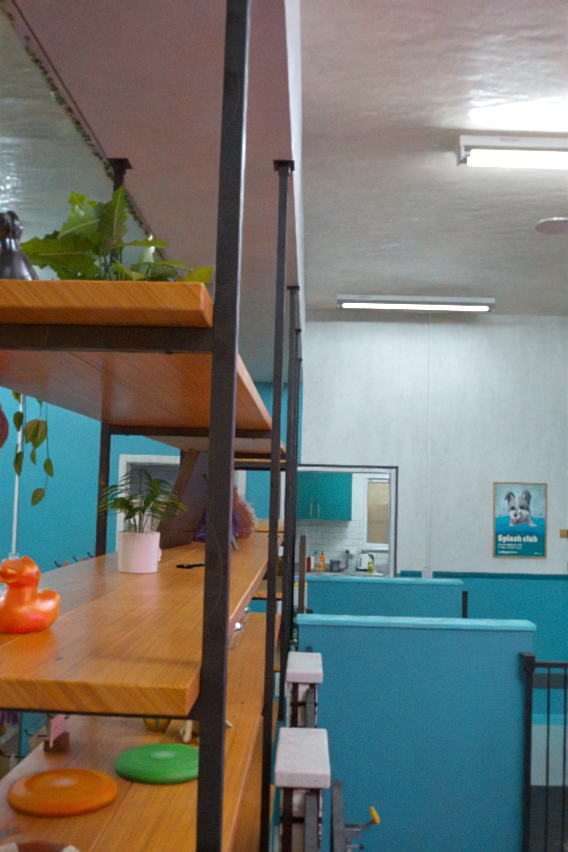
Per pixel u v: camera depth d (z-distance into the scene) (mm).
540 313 6615
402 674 3438
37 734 1742
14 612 954
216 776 798
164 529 2390
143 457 6677
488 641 3440
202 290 764
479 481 6598
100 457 2178
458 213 4342
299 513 9701
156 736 1730
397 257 5188
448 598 5353
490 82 2943
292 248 3022
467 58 2784
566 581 6509
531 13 2501
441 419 6650
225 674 811
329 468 6642
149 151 2178
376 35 2662
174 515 2389
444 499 6594
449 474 6610
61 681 735
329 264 5395
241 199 851
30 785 1350
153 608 1206
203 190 2457
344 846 1563
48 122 3373
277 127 2014
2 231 1084
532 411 6635
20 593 971
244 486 6633
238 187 849
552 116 3189
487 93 3026
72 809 1283
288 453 3526
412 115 3229
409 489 6609
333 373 6708
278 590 4426
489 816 3376
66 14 1539
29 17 1550
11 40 2739
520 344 6685
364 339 6725
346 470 6636
